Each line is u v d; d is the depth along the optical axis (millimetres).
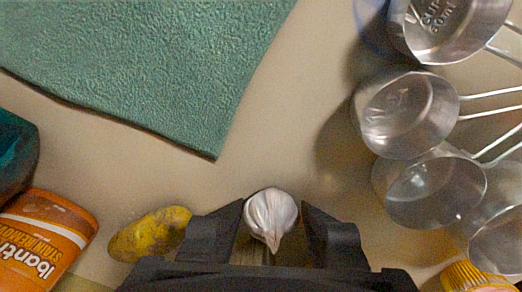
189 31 166
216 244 153
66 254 220
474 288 241
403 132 196
